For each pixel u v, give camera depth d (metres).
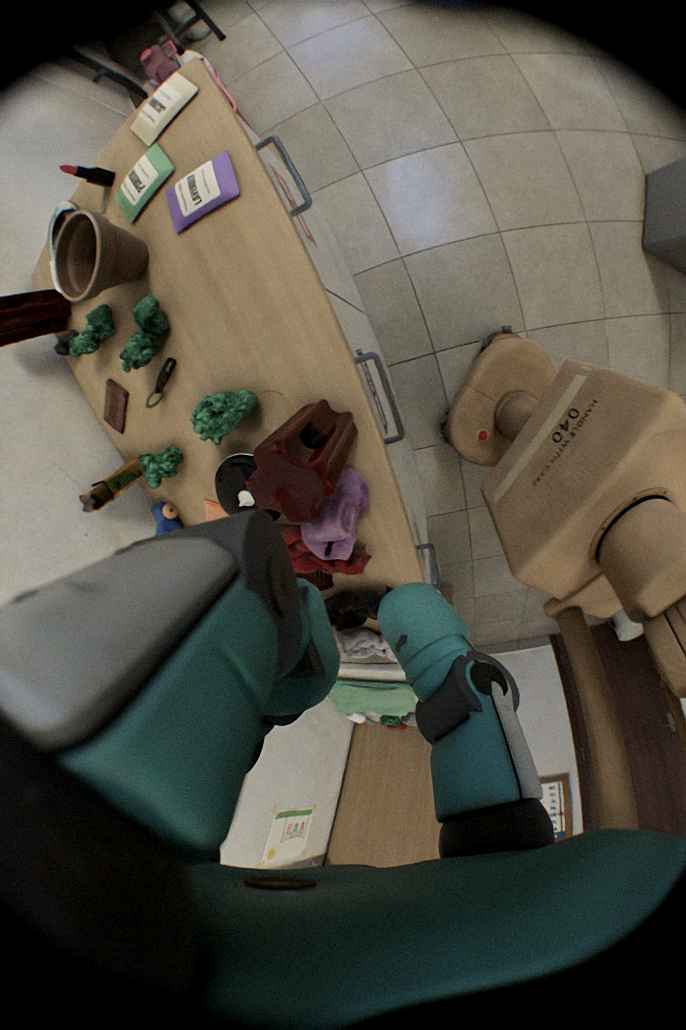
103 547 0.411
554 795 0.865
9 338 0.202
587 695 0.247
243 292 0.252
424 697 0.064
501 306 0.746
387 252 0.733
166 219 0.194
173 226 0.201
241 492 0.354
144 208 0.181
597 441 0.267
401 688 0.666
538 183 0.399
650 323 0.524
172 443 0.410
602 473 0.249
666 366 0.580
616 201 0.303
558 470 0.337
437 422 1.097
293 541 0.415
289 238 0.207
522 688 1.605
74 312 0.281
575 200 0.382
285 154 0.184
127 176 0.139
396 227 0.665
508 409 0.693
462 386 0.812
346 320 0.413
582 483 0.281
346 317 0.422
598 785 0.149
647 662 1.120
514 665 1.789
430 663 0.066
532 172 0.378
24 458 0.285
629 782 0.121
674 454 0.182
